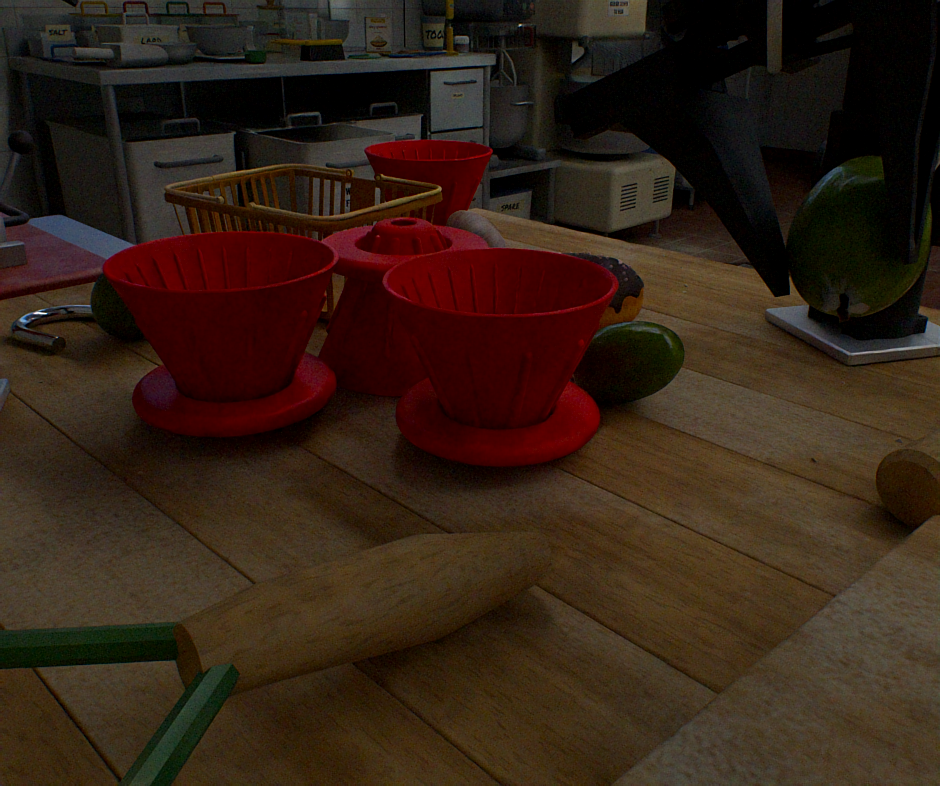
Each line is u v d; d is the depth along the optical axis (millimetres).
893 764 245
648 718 295
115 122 2656
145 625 274
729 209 312
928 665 281
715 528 399
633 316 625
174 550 381
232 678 257
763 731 255
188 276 506
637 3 4263
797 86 6430
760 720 259
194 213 697
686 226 4803
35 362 572
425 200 667
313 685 307
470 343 401
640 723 293
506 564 324
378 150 831
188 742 237
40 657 270
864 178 306
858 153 554
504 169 3976
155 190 2817
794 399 529
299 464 450
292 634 268
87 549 382
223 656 258
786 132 6569
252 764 276
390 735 287
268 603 270
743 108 341
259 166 2987
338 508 412
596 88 347
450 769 275
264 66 2925
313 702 300
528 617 341
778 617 343
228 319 428
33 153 3131
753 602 351
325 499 419
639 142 4238
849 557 380
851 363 575
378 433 482
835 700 267
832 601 311
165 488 428
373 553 300
